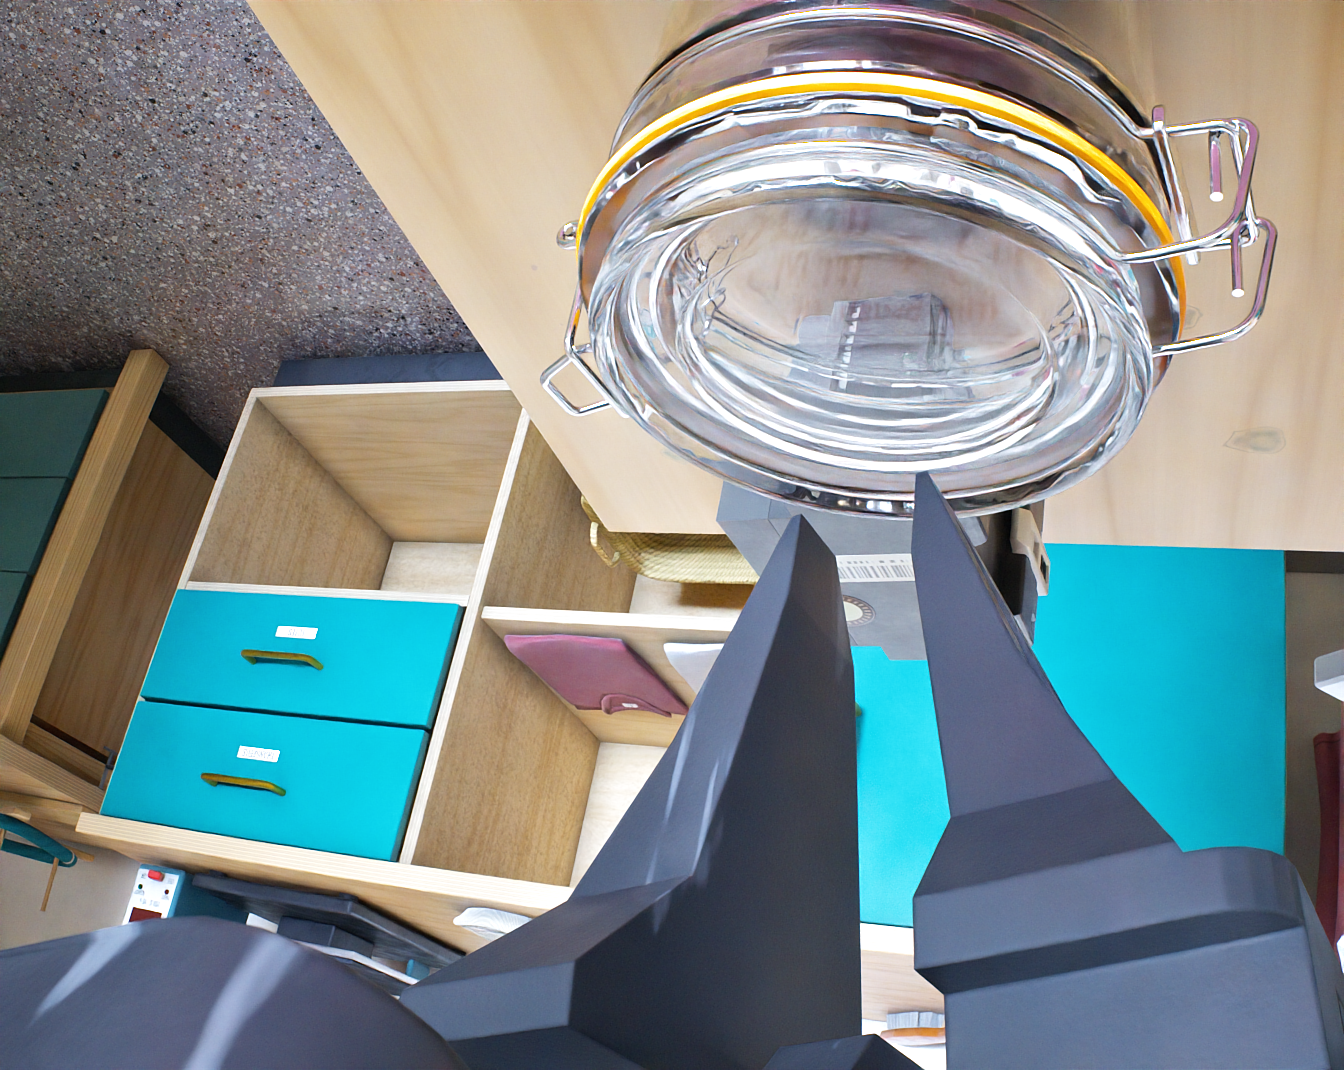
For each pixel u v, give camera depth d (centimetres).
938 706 13.5
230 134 171.8
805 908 15.5
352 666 181.9
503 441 214.5
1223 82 24.8
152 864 192.9
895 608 32.6
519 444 194.0
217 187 182.8
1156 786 142.5
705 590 232.4
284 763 177.7
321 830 171.0
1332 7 22.6
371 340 212.6
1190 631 149.4
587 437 42.1
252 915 229.5
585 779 218.9
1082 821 10.7
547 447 201.7
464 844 180.5
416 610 183.1
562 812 210.6
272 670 185.7
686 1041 13.0
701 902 13.7
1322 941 9.9
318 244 191.4
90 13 154.2
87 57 161.7
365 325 208.9
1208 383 33.5
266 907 184.7
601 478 44.4
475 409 206.9
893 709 155.9
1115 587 154.7
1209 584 151.3
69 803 207.1
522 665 196.0
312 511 232.2
